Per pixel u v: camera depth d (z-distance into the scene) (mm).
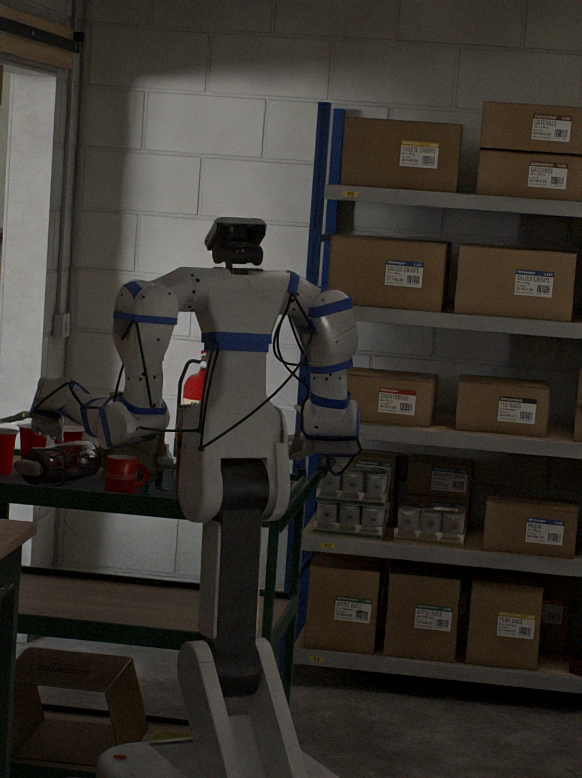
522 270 5933
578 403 5941
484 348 6452
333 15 6395
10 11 5539
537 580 6133
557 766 5488
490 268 5948
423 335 6477
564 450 5938
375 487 6106
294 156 6470
